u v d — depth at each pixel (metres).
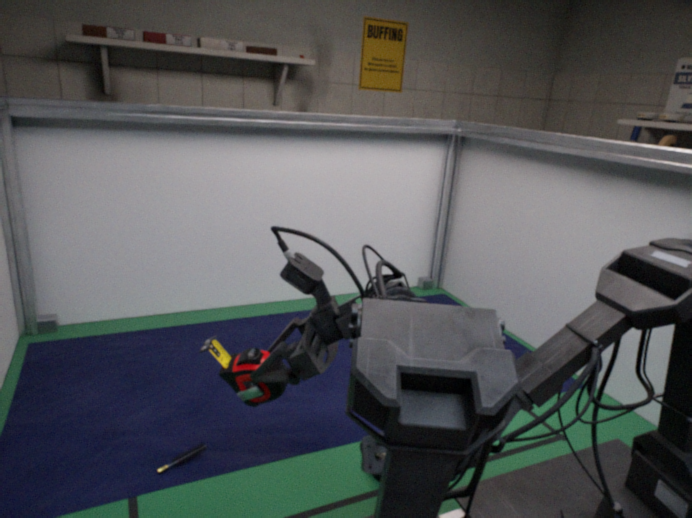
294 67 1.951
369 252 1.599
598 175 1.133
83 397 1.004
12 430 0.900
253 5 1.823
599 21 2.222
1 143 1.086
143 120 1.176
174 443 0.895
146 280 1.336
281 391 0.677
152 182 1.265
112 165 1.215
